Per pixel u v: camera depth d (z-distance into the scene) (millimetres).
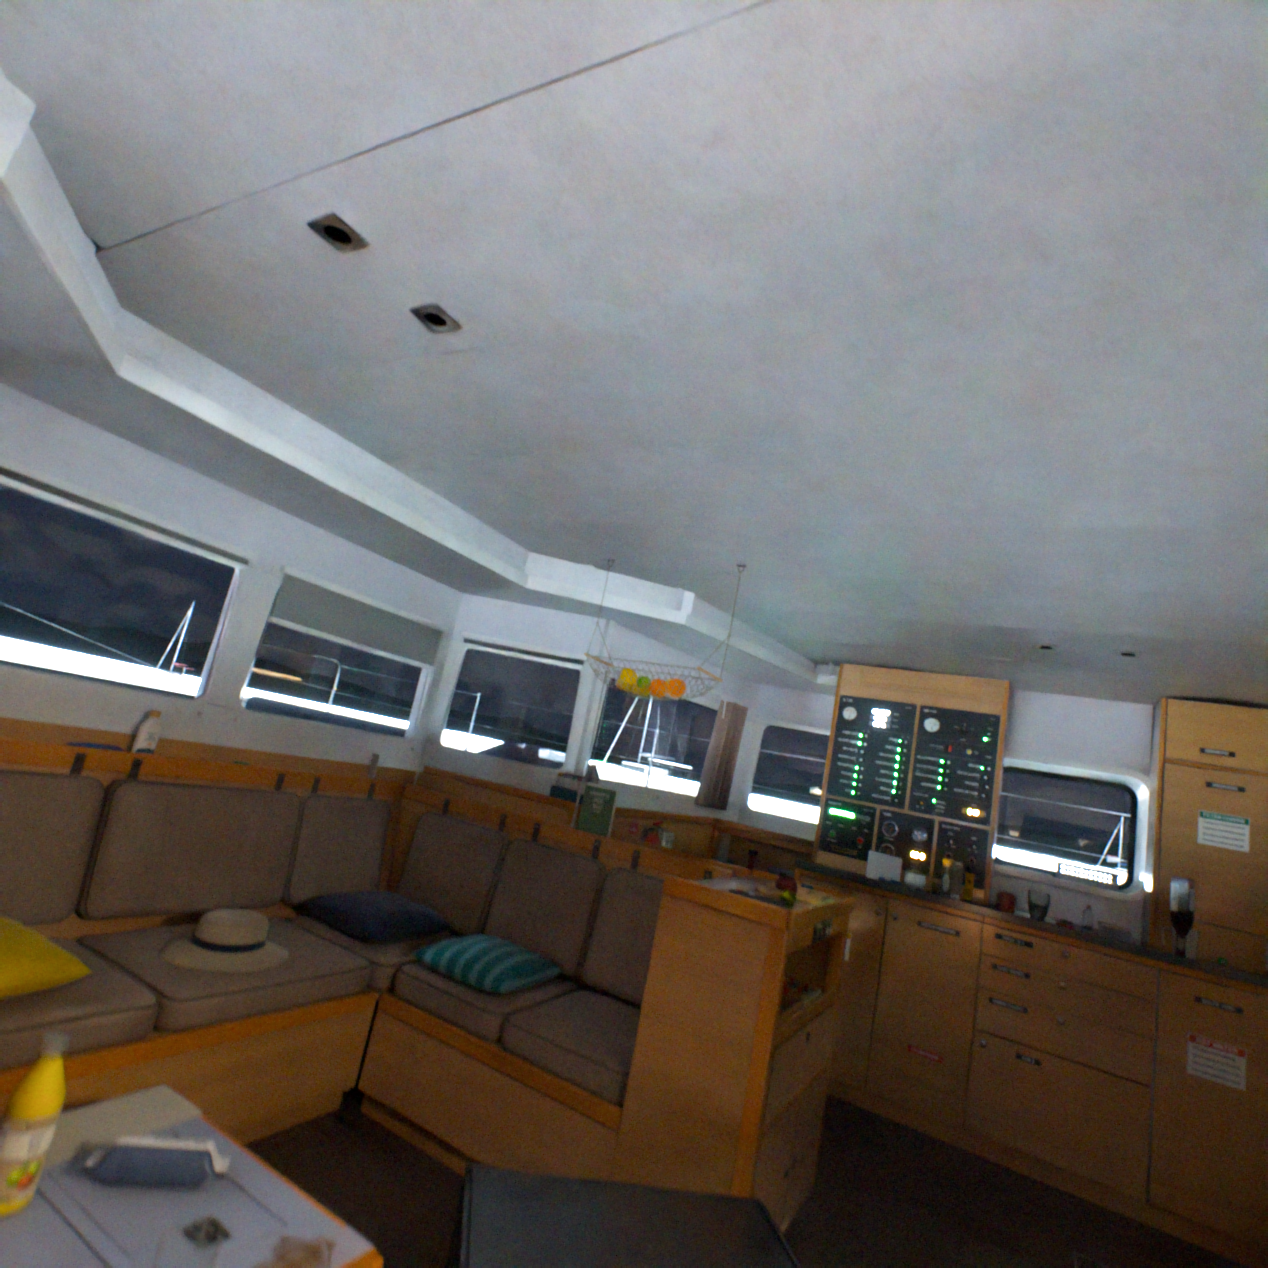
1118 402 1367
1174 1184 2567
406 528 2624
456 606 3594
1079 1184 2708
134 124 1166
